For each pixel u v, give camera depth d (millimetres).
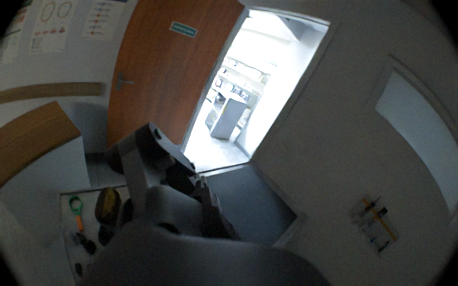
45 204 478
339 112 776
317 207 895
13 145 260
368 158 664
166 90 1374
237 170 1028
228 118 2935
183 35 1083
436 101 264
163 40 1016
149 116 1441
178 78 1365
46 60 481
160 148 59
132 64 996
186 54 1235
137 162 51
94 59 839
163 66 1187
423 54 241
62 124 644
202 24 1095
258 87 3998
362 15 493
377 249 507
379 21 417
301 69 2164
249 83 4187
